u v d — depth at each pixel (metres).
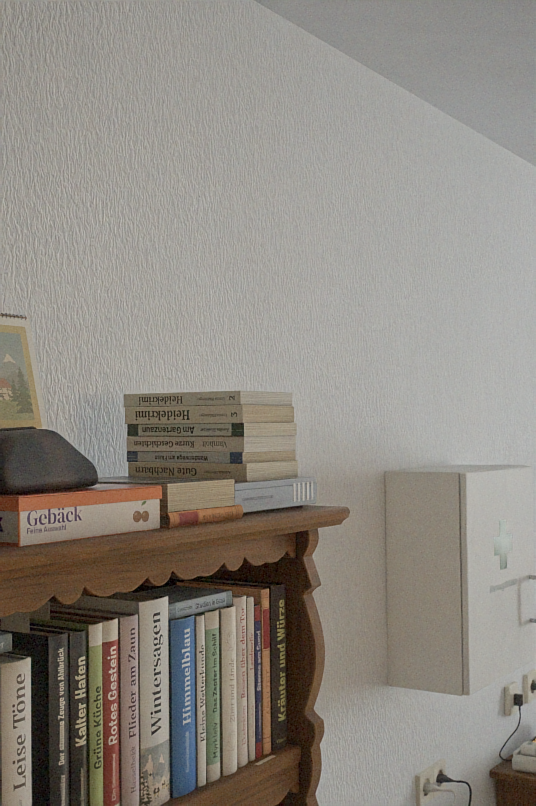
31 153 1.419
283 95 1.953
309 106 2.031
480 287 2.729
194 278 1.714
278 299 1.923
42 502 0.968
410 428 2.366
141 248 1.605
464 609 2.149
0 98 1.376
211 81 1.766
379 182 2.268
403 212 2.362
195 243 1.718
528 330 3.021
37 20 1.434
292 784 1.355
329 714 2.040
